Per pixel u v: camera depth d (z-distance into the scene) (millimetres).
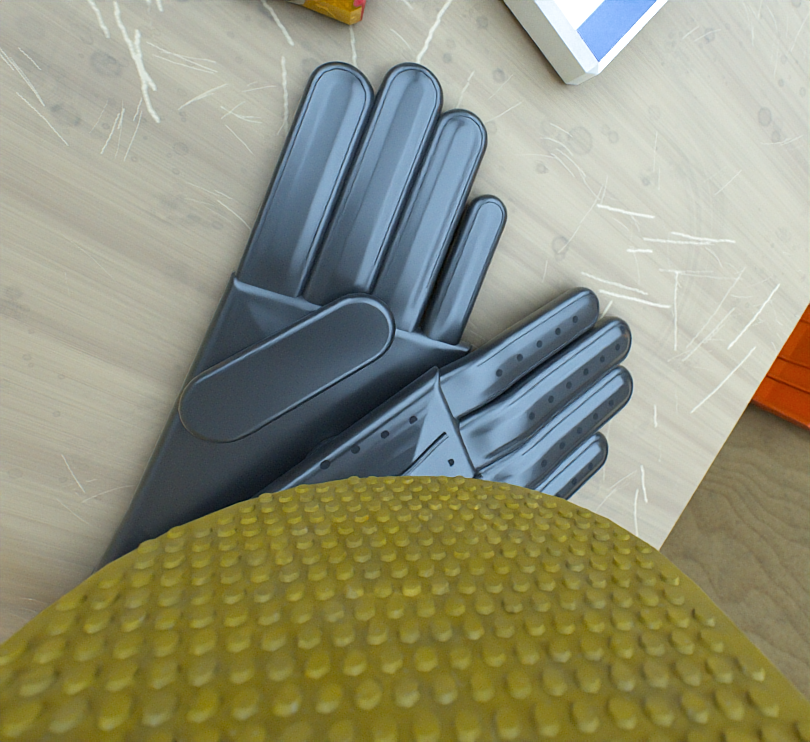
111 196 138
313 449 156
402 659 50
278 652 50
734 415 247
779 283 242
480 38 168
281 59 148
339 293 155
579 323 184
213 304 153
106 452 149
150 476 145
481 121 164
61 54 129
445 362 172
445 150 160
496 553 72
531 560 70
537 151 183
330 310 147
